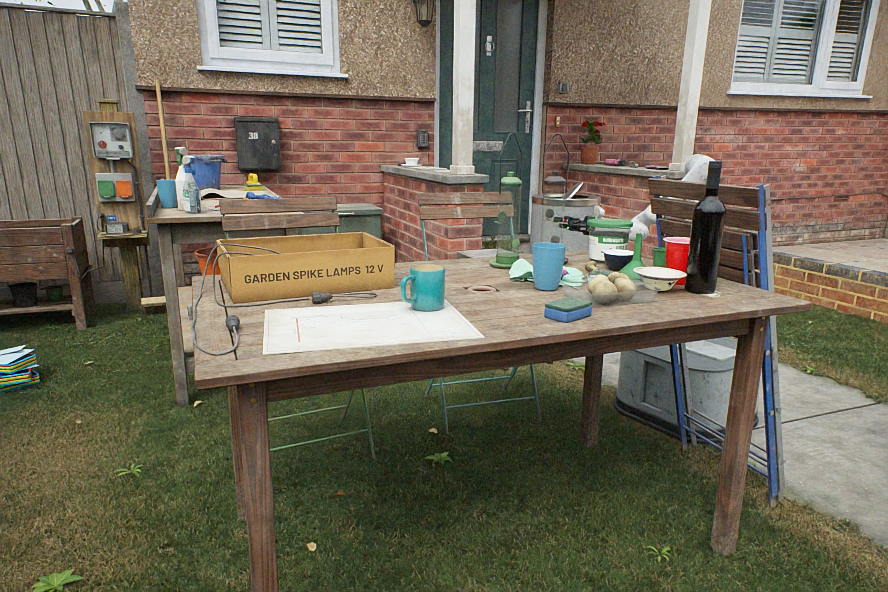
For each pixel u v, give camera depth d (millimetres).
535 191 5222
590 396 2225
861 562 1702
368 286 1571
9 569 1630
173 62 3910
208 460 2152
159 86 3881
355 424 2458
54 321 3679
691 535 1803
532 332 1250
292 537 1746
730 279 1750
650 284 1570
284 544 1725
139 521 1836
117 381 2828
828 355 3247
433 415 2524
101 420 2453
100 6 17144
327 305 1434
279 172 4325
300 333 1221
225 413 2534
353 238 1789
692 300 1516
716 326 1504
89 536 1745
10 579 1601
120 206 3787
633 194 4400
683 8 5214
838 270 3858
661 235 1967
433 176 3589
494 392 2754
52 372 2935
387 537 1750
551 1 4811
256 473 1134
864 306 3731
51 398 2671
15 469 2107
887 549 1762
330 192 4491
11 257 3359
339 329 1249
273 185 4338
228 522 1815
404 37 4405
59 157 3847
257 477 1136
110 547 1718
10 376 2687
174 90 3935
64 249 3443
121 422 2447
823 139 6213
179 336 2508
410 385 2813
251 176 3648
